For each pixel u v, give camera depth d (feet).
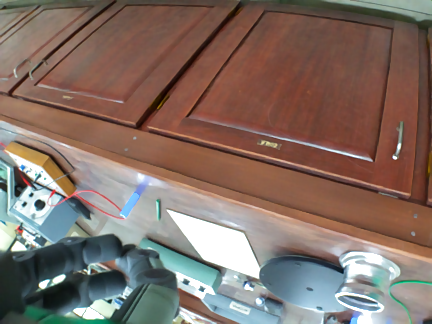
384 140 2.105
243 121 2.414
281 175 2.118
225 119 2.463
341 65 2.668
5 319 0.211
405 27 2.953
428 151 2.067
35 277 0.452
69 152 2.630
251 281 3.221
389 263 1.696
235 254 2.710
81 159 2.619
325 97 2.445
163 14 3.814
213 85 2.755
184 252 3.439
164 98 2.712
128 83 2.966
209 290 3.409
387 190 1.880
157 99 2.772
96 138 2.628
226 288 3.991
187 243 3.109
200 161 2.297
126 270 0.579
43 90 3.206
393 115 2.232
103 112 2.760
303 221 1.824
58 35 4.074
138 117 2.634
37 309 0.263
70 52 3.679
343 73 2.597
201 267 3.382
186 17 3.650
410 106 2.263
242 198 1.982
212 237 2.617
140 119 2.642
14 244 43.785
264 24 3.276
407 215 1.786
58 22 4.402
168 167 2.308
